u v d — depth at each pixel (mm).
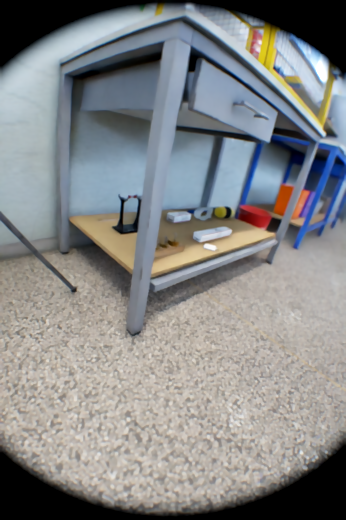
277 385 650
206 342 766
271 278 1302
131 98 618
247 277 1257
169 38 387
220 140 1568
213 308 945
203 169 1646
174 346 726
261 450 472
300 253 1824
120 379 587
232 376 659
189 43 396
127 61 662
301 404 597
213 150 1626
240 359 723
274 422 541
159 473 405
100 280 974
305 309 1065
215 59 455
